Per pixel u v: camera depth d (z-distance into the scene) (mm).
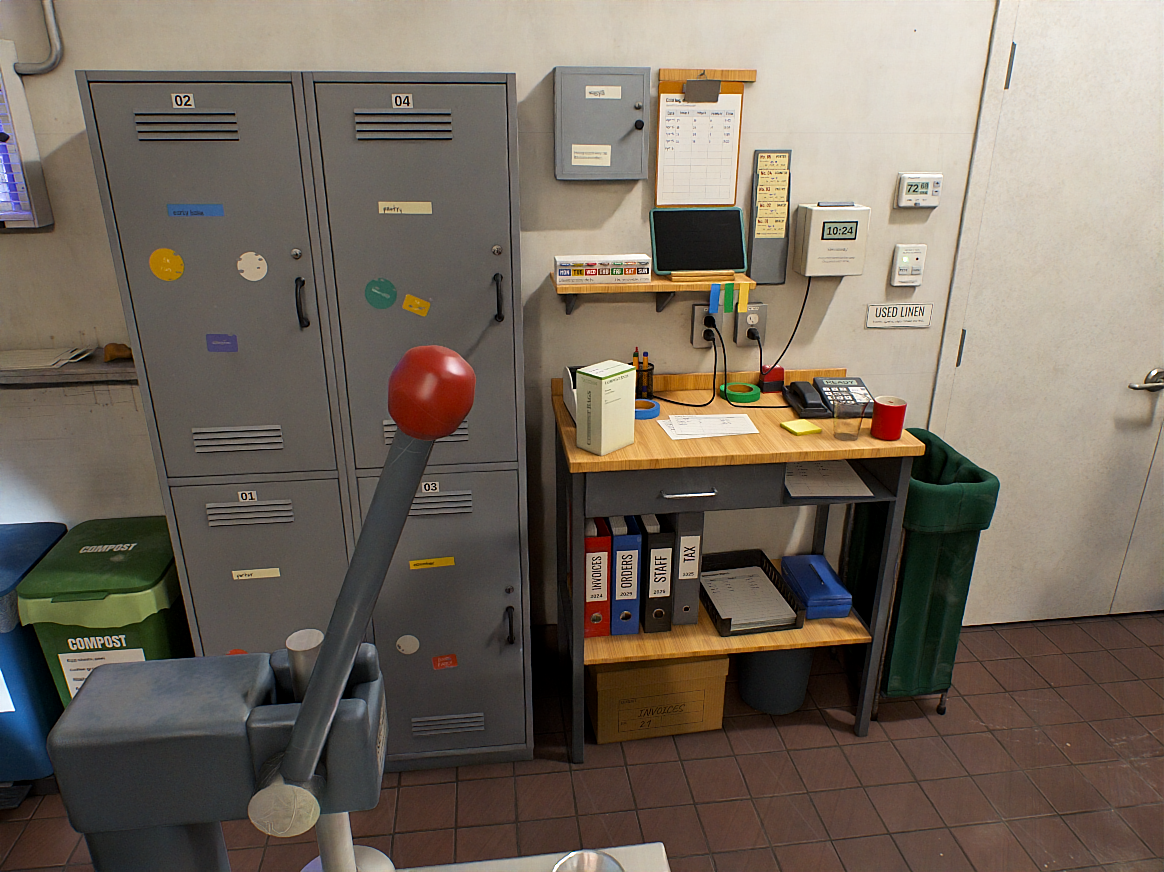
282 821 565
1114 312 2538
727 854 2036
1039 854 2036
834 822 2129
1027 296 2481
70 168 2023
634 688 2334
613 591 2251
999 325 2504
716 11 2080
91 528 2205
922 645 2393
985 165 2301
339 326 1805
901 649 2383
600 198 2214
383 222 1735
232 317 1767
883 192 2307
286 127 1644
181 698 595
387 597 2068
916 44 2171
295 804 561
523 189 2180
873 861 2017
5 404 2212
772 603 2410
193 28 1947
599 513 2014
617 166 2117
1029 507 2768
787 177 2241
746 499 2052
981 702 2562
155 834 603
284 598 2032
